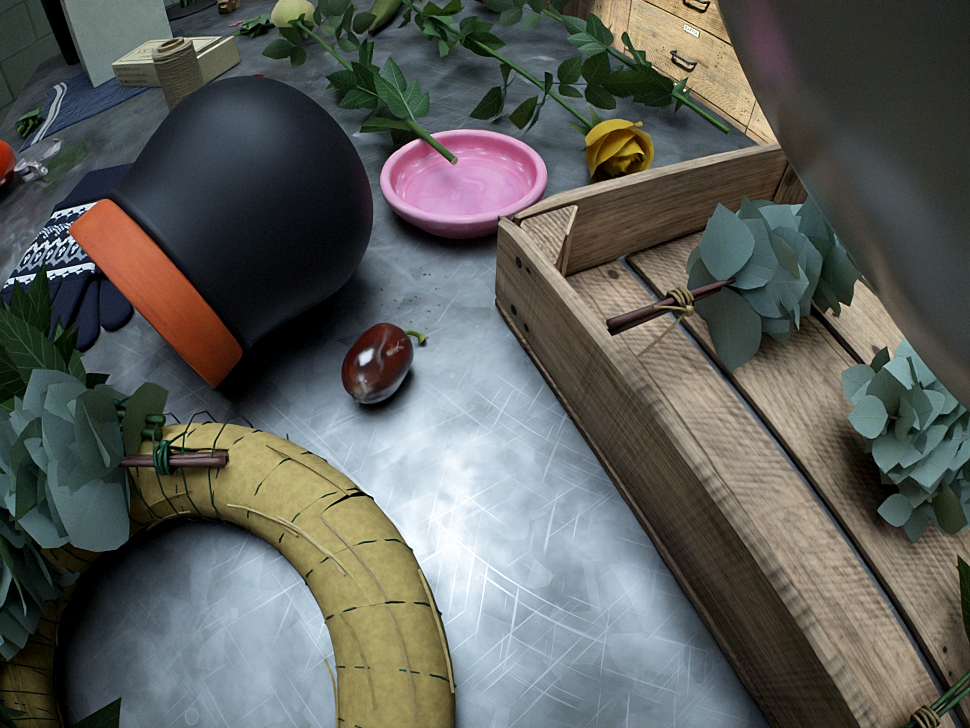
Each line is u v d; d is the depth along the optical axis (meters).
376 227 0.390
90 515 0.180
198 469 0.226
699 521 0.206
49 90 0.662
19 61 1.367
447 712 0.181
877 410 0.211
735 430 0.282
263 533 0.224
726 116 1.653
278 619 0.230
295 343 0.326
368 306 0.344
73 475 0.179
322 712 0.206
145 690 0.202
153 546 0.247
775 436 0.289
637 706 0.209
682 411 0.289
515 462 0.281
